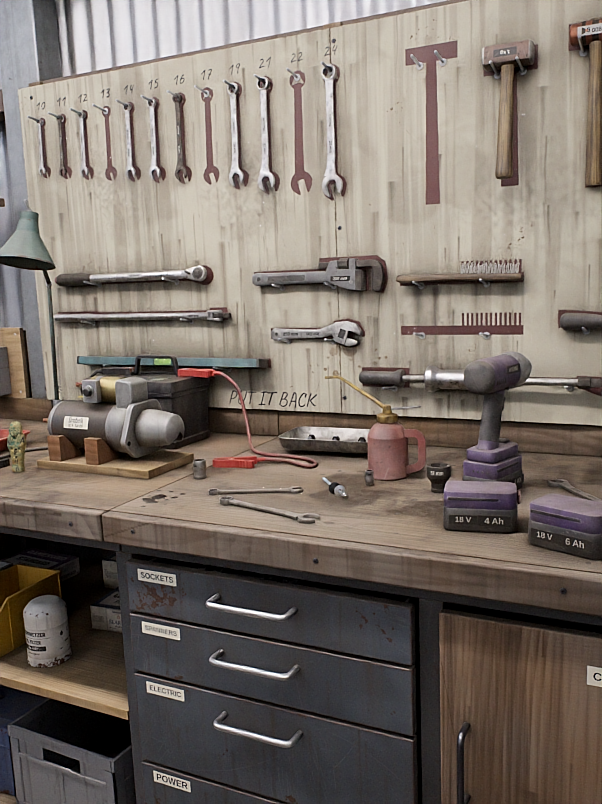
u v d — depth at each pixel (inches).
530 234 64.52
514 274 64.34
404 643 46.84
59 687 63.47
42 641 66.44
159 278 80.47
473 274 65.86
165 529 52.61
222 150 76.15
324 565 47.45
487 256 66.39
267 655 51.58
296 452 71.71
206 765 55.60
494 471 53.98
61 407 69.90
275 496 57.60
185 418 76.25
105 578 83.81
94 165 83.39
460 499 47.81
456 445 70.87
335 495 57.23
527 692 43.85
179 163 77.63
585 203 62.24
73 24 87.90
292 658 50.71
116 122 81.21
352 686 49.00
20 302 99.06
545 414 66.38
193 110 76.87
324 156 71.51
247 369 78.98
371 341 72.42
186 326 81.47
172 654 55.32
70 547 96.04
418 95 66.77
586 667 42.10
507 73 61.78
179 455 68.99
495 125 64.35
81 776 65.20
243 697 53.39
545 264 64.38
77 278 85.18
